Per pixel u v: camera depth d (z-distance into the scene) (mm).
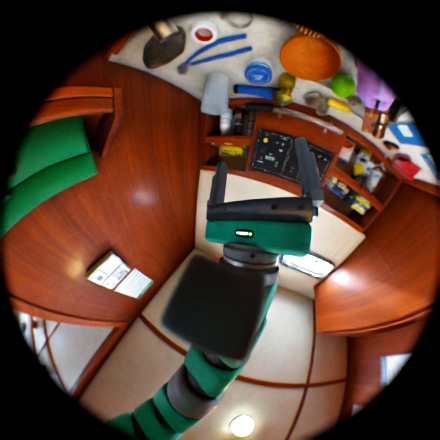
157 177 308
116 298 257
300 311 517
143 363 197
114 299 247
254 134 288
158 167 289
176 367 236
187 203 564
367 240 221
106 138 61
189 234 733
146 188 287
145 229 354
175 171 374
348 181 201
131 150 170
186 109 217
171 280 633
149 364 205
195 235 804
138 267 366
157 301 501
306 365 210
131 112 96
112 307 233
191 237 780
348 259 325
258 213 76
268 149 307
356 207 247
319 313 360
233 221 91
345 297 251
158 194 351
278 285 690
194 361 68
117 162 153
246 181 449
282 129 228
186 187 493
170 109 174
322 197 52
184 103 191
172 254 612
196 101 216
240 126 319
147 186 287
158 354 266
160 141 233
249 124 309
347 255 337
